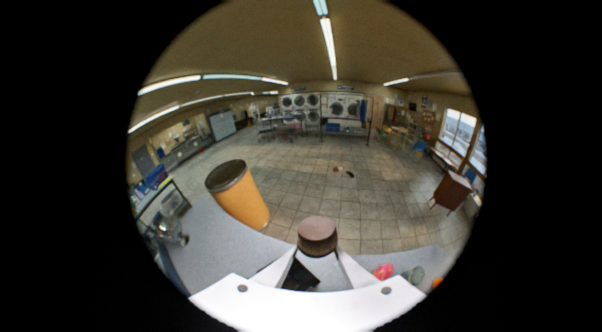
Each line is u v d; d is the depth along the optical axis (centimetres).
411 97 316.8
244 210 99.5
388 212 126.9
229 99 580.9
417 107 290.0
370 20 35.6
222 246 34.6
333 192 181.1
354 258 31.5
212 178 87.1
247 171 104.5
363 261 29.2
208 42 41.7
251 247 37.7
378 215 127.5
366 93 432.7
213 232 40.2
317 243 10.7
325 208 154.5
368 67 208.0
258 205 119.0
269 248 38.4
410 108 341.5
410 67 109.5
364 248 92.0
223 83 231.4
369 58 148.5
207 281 14.7
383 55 113.6
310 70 299.3
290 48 133.4
